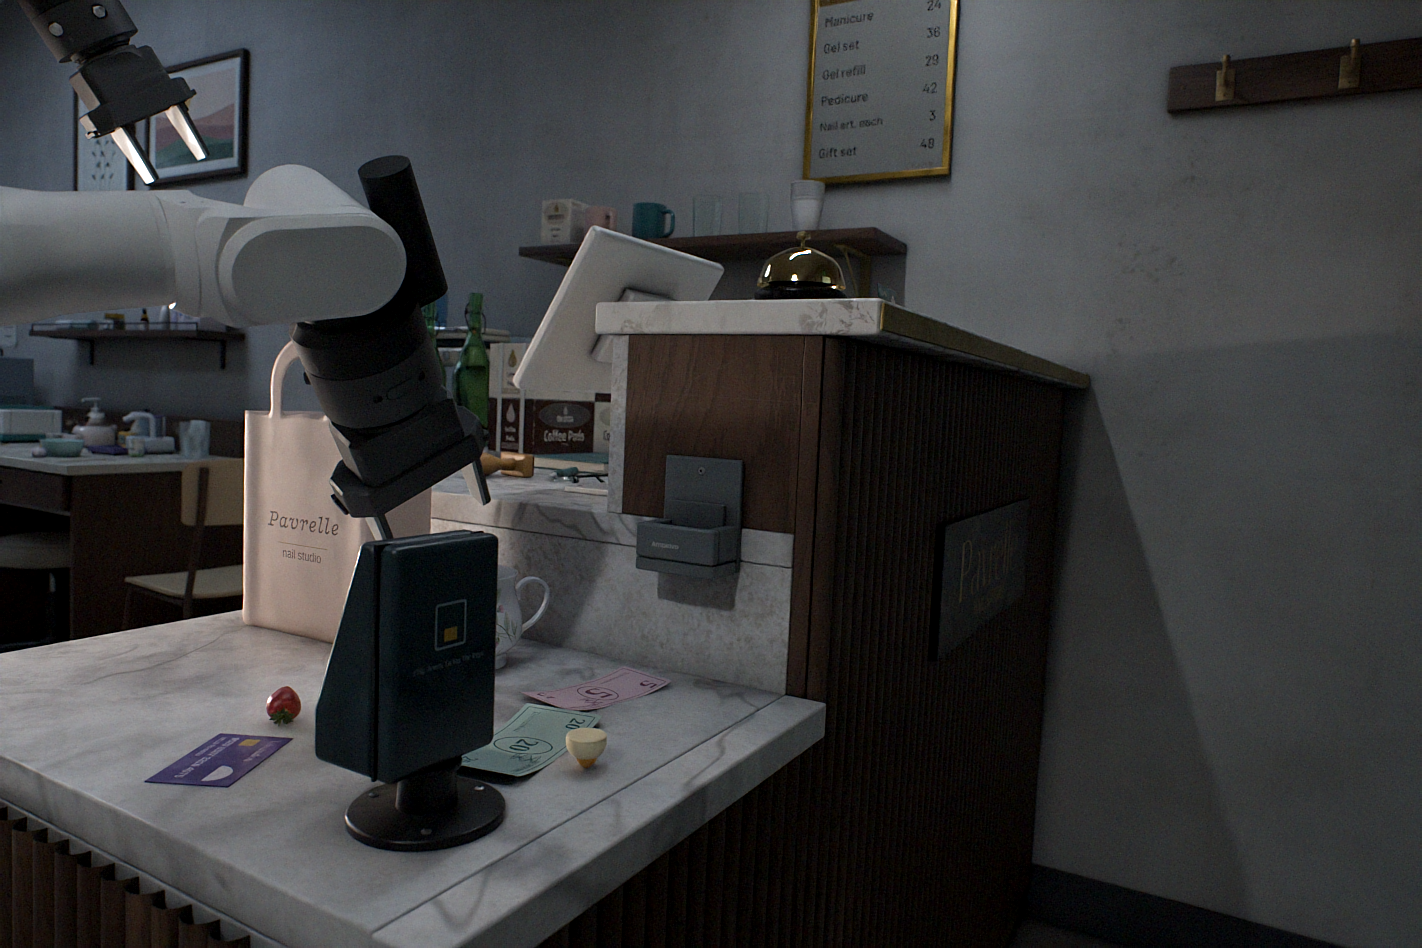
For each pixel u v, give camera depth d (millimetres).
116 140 1026
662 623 880
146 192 521
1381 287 1564
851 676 878
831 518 803
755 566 829
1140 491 1762
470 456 728
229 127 3090
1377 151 1560
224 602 3006
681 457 854
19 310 481
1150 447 1751
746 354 826
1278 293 1639
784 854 774
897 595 987
